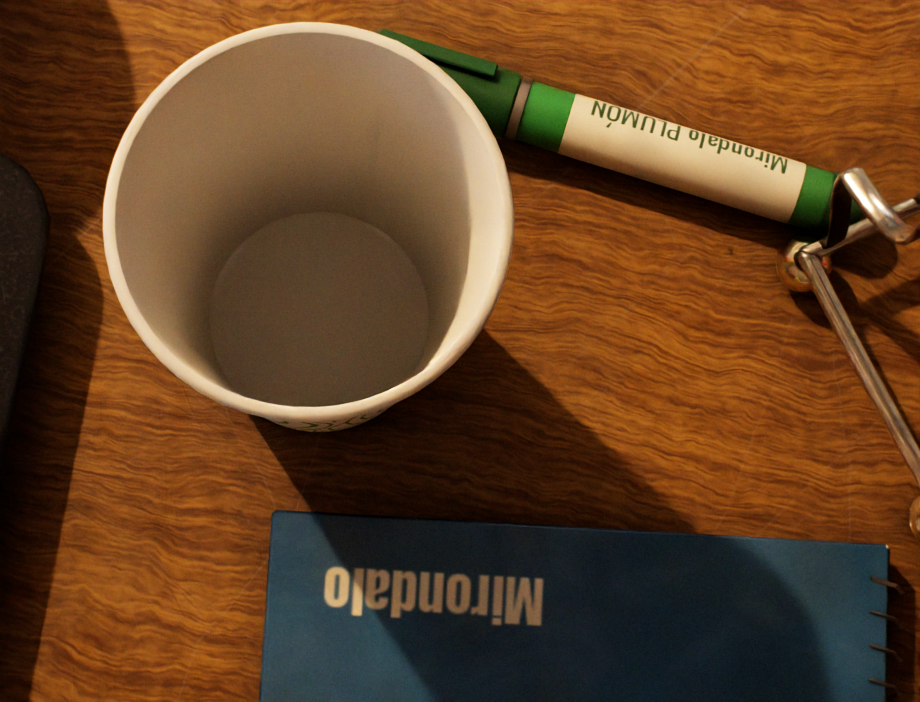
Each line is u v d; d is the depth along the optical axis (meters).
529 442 0.555
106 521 0.547
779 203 0.555
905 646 0.550
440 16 0.573
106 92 0.566
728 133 0.571
